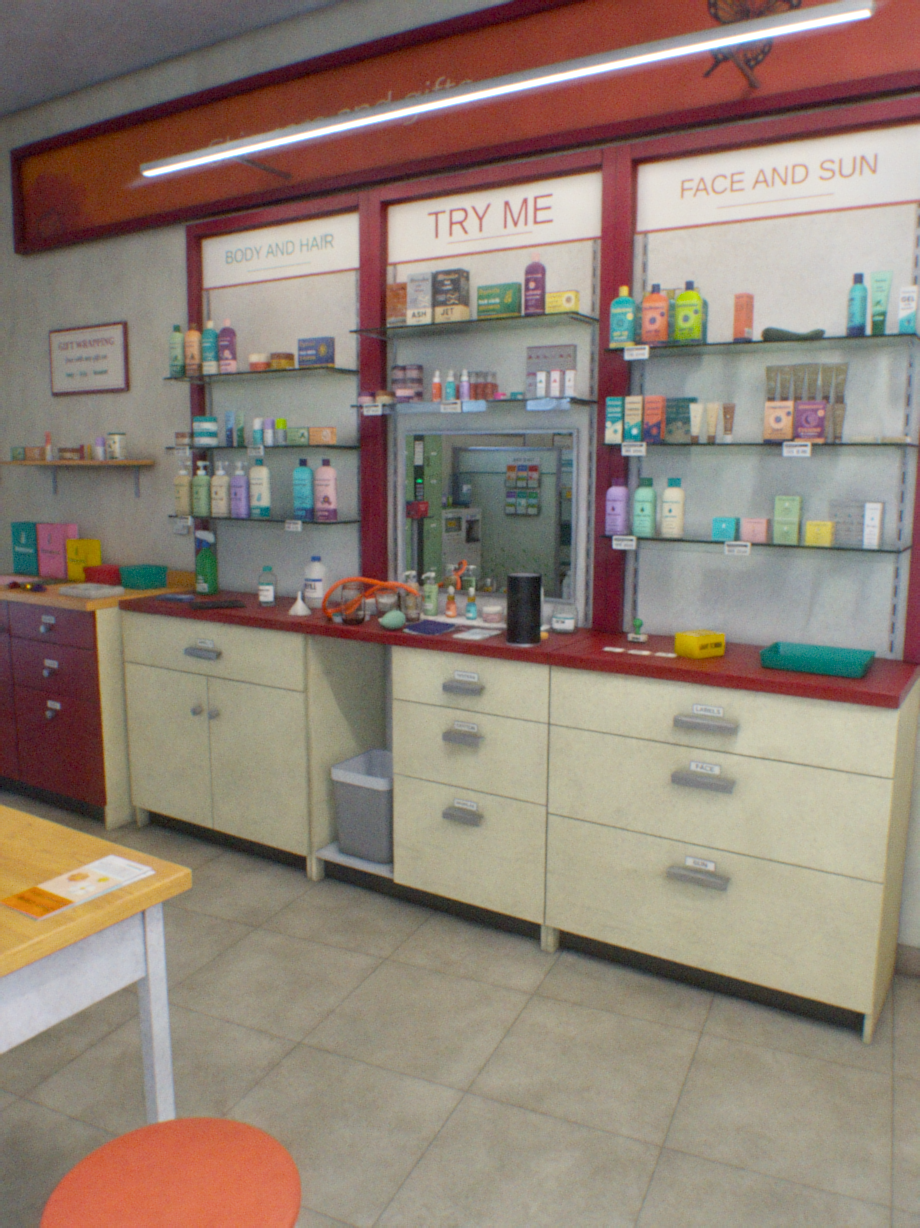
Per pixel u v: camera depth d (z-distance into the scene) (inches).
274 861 133.58
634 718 98.97
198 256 144.54
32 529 167.40
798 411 94.65
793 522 96.39
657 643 108.17
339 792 124.28
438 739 112.64
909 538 97.53
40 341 169.66
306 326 135.79
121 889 58.06
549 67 96.10
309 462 138.64
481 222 118.91
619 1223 69.00
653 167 106.56
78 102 156.86
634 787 99.96
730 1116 80.78
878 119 92.54
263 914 117.70
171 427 154.31
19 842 65.01
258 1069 87.05
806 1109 81.54
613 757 100.82
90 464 153.92
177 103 142.31
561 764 104.26
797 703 89.85
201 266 145.18
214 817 135.33
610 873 102.75
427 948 109.74
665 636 112.61
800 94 96.43
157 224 148.10
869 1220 68.86
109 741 142.87
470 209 119.49
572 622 113.39
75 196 158.84
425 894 119.91
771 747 91.70
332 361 125.47
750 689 91.49
